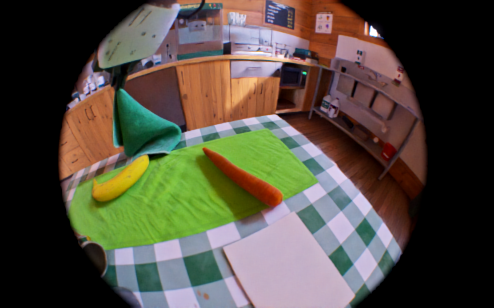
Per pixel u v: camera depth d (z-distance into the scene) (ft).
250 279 0.368
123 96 0.540
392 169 3.683
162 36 0.382
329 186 0.686
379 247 0.367
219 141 0.959
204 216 0.562
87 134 2.731
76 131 2.340
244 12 3.740
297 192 0.661
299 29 4.941
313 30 4.880
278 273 0.381
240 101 4.975
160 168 0.758
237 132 1.052
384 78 2.843
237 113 5.284
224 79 4.151
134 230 0.459
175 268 0.379
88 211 0.445
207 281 0.360
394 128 3.241
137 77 2.892
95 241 0.283
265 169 0.775
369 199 3.085
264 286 0.346
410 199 2.675
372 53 2.805
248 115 5.554
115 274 0.271
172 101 3.853
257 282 0.359
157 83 3.236
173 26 3.231
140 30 0.249
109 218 0.464
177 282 0.337
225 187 0.681
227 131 1.061
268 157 0.849
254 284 0.353
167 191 0.643
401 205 2.624
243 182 0.624
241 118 5.518
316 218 0.552
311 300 0.277
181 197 0.624
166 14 0.258
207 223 0.539
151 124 0.765
